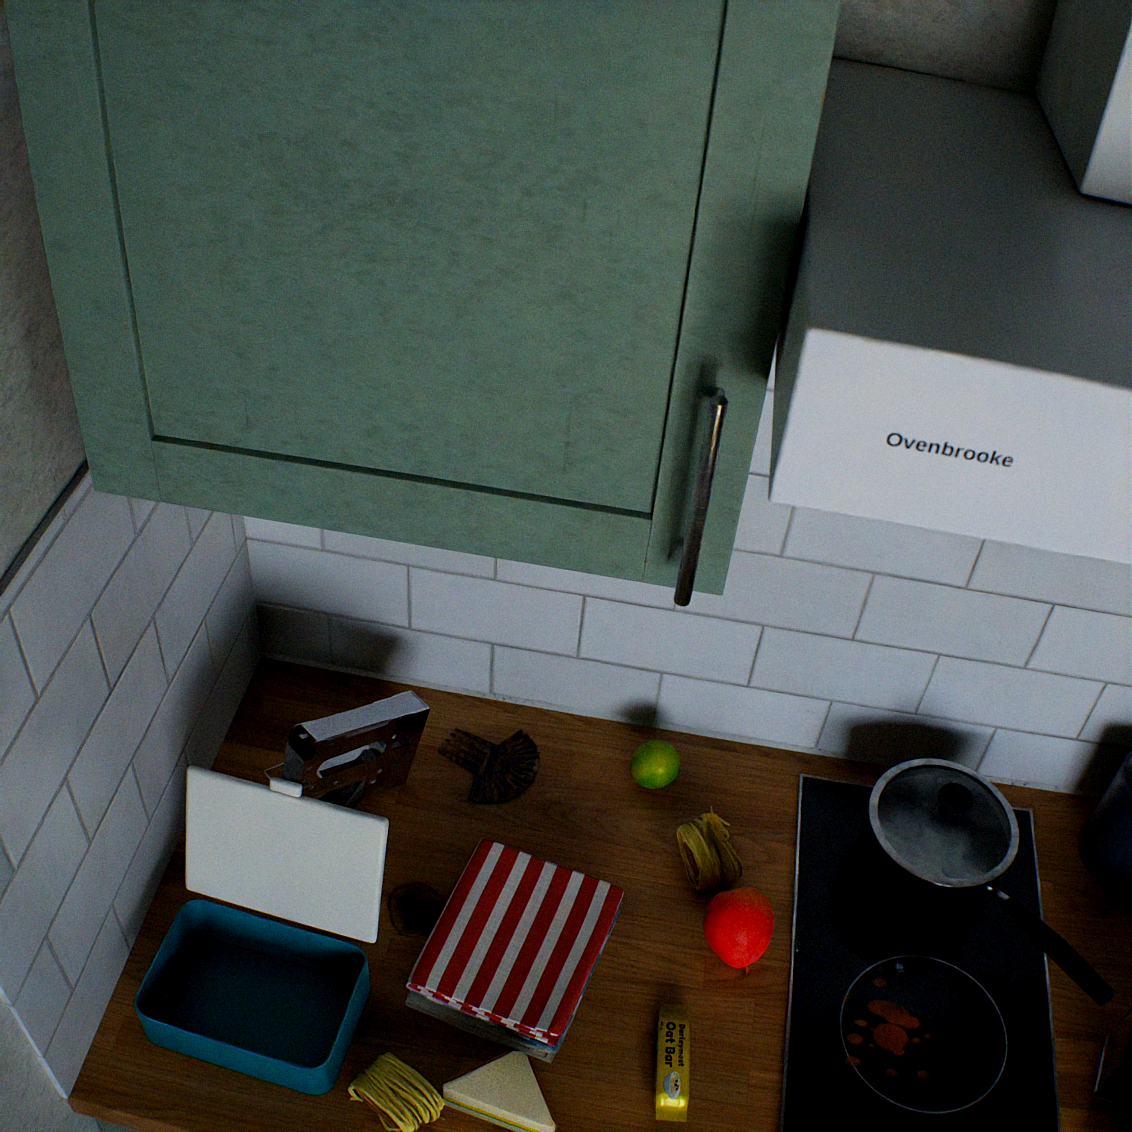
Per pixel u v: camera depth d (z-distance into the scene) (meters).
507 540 0.890
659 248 0.725
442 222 0.737
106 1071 1.088
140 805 1.169
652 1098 1.118
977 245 0.690
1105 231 0.727
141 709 1.140
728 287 0.725
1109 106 0.718
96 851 1.074
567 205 0.716
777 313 0.731
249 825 1.128
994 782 1.432
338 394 0.837
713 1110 1.112
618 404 0.805
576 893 1.239
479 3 0.641
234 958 1.190
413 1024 1.159
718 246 0.708
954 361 0.598
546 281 0.753
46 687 0.935
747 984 1.216
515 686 1.465
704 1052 1.157
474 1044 1.148
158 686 1.175
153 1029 1.083
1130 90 0.708
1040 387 0.598
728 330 0.745
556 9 0.637
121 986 1.157
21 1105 0.981
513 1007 1.138
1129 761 1.298
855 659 1.343
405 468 0.871
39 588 0.901
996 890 1.215
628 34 0.640
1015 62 0.897
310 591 1.416
